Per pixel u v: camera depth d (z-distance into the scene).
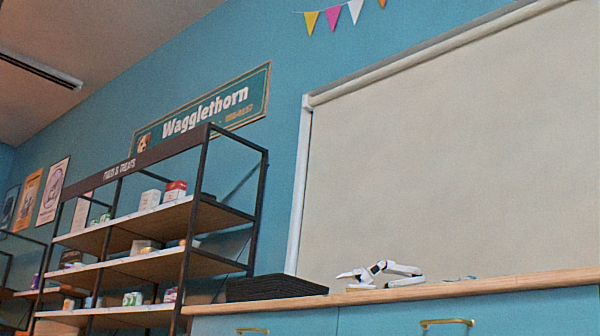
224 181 3.941
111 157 5.615
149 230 4.001
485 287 1.372
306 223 3.234
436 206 2.559
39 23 5.591
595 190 1.986
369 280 2.087
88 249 4.816
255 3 4.393
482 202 2.369
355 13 3.372
